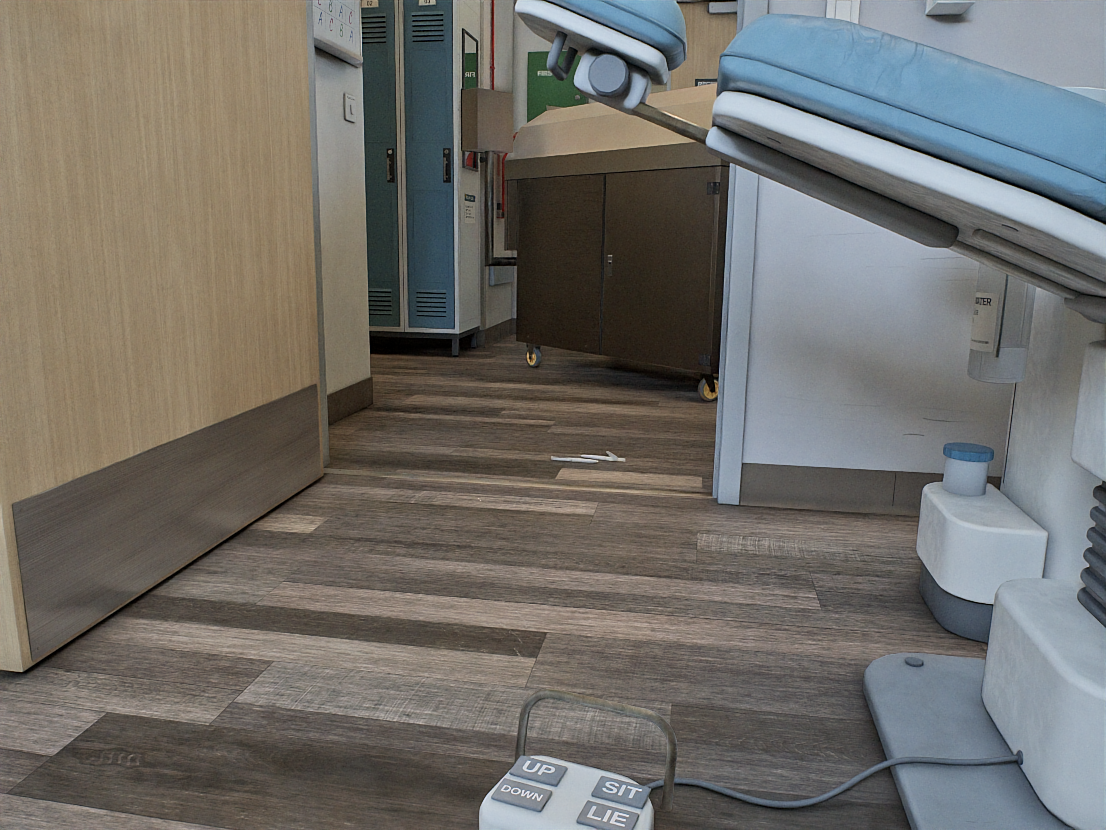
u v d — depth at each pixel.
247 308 1.817
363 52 4.278
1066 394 1.296
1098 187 0.666
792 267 1.965
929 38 1.822
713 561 1.719
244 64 1.754
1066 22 1.770
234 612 1.454
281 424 1.996
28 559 1.221
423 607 1.487
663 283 3.418
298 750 1.067
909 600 1.541
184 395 1.599
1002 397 1.942
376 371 4.036
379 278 4.498
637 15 0.850
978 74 0.697
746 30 0.788
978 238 0.834
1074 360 1.280
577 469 2.386
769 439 2.053
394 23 4.229
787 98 0.769
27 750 1.051
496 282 5.051
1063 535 1.320
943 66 0.707
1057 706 0.899
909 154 0.735
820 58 0.742
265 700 1.180
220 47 1.661
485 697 1.199
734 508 2.059
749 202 1.941
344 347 2.989
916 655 1.272
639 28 0.855
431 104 4.272
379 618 1.441
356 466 2.383
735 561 1.720
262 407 1.901
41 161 1.212
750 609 1.497
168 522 1.563
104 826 0.919
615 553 1.755
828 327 1.978
